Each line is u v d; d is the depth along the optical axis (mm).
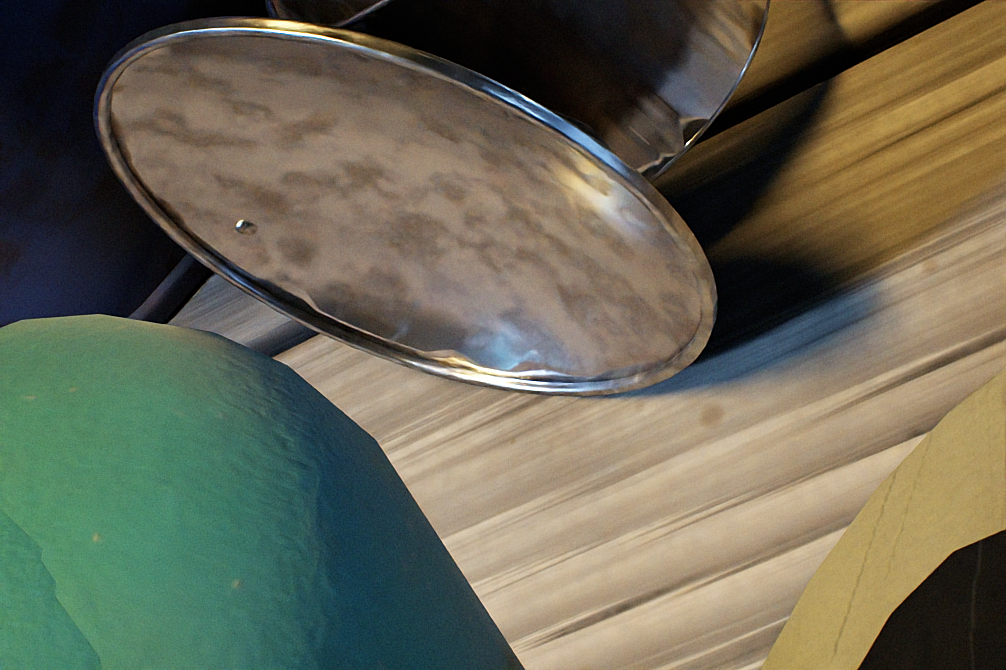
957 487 50
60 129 247
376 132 219
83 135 250
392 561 58
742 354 232
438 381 250
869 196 231
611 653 227
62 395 56
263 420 57
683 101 223
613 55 217
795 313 230
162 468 54
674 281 212
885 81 235
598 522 233
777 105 241
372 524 58
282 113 219
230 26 192
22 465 54
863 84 236
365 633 55
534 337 238
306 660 54
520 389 243
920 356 221
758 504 224
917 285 224
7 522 53
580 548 233
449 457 246
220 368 59
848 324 227
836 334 227
